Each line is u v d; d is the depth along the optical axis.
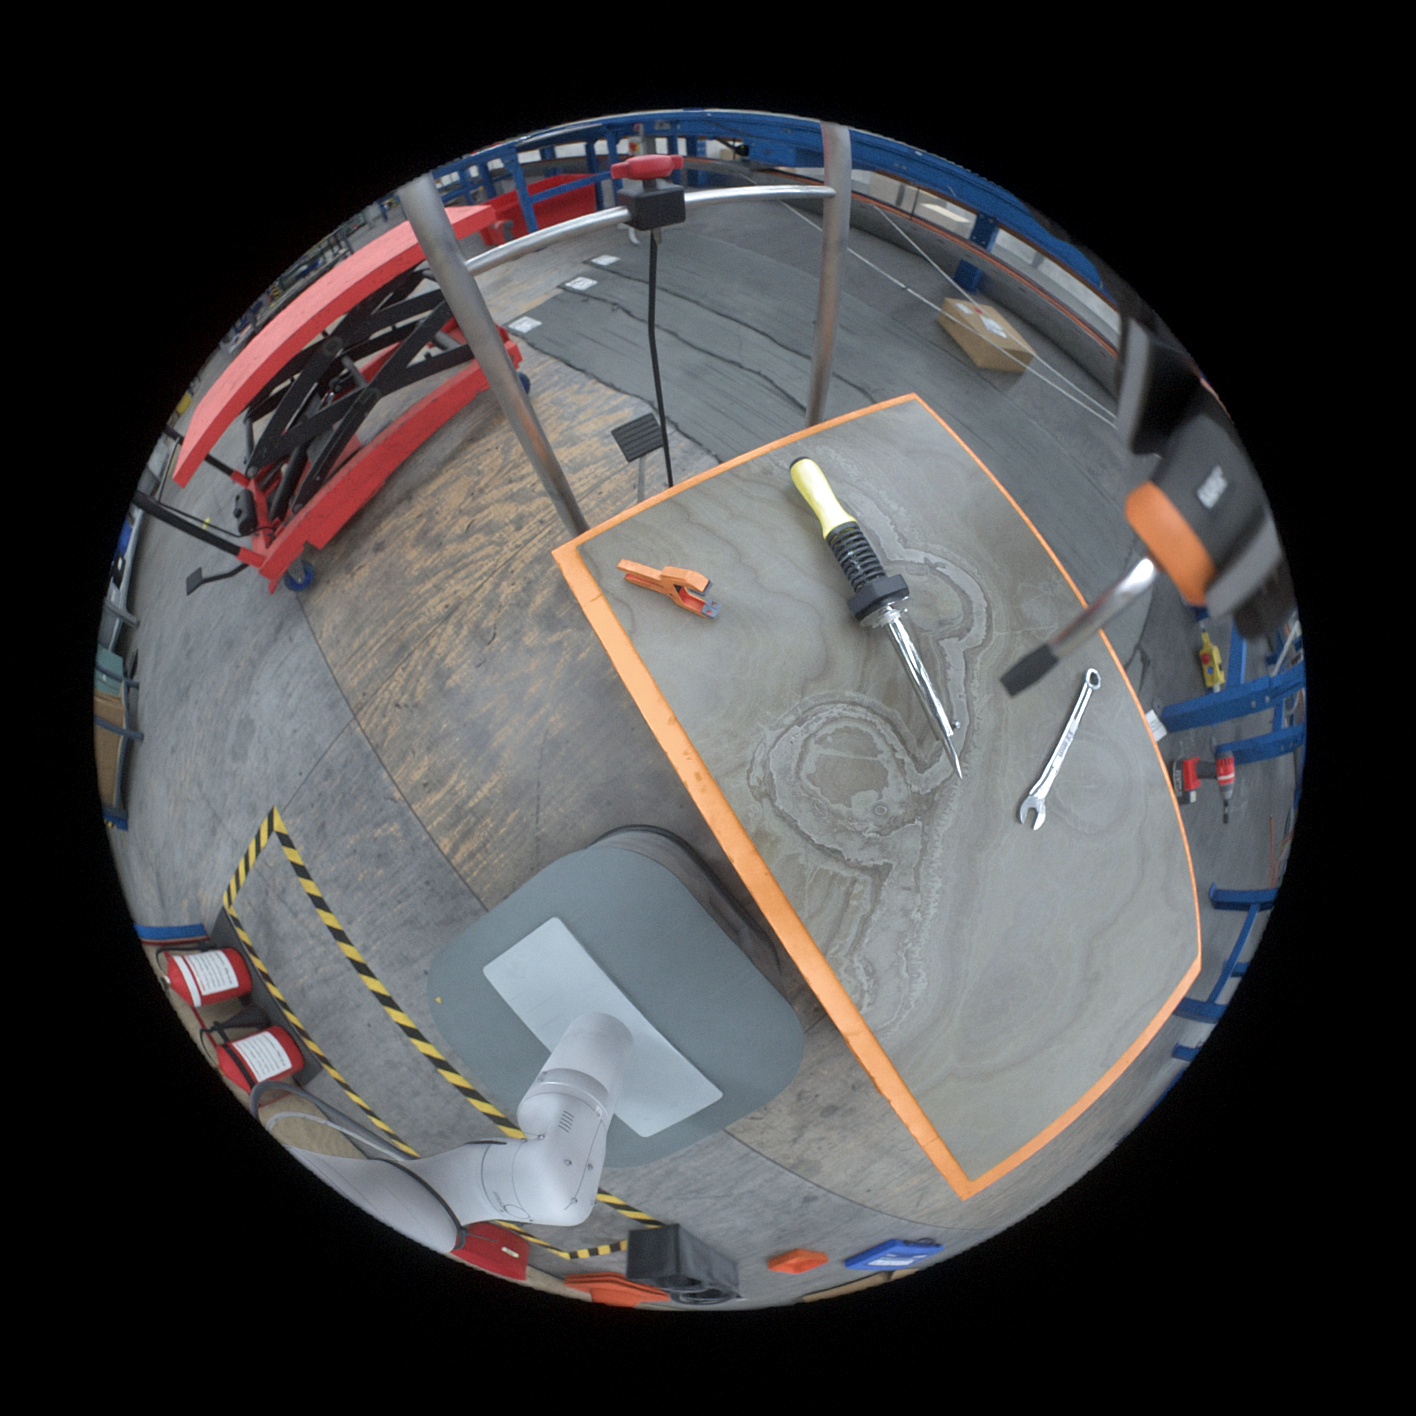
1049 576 0.369
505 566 0.962
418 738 0.896
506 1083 0.498
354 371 0.749
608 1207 0.674
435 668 0.923
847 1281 0.511
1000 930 0.314
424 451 1.044
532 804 0.867
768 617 0.365
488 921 0.545
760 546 0.377
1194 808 0.808
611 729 0.891
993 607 0.364
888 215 0.767
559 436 1.028
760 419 1.018
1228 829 0.781
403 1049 0.763
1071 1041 0.284
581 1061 0.391
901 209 0.779
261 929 0.810
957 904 0.320
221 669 0.952
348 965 0.801
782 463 0.393
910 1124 0.283
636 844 0.648
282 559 0.817
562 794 0.870
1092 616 0.072
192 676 0.956
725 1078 0.500
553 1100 0.309
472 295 0.220
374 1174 0.101
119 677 0.786
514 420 0.349
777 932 0.324
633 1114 0.481
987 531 0.378
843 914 0.322
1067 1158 0.586
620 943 0.539
